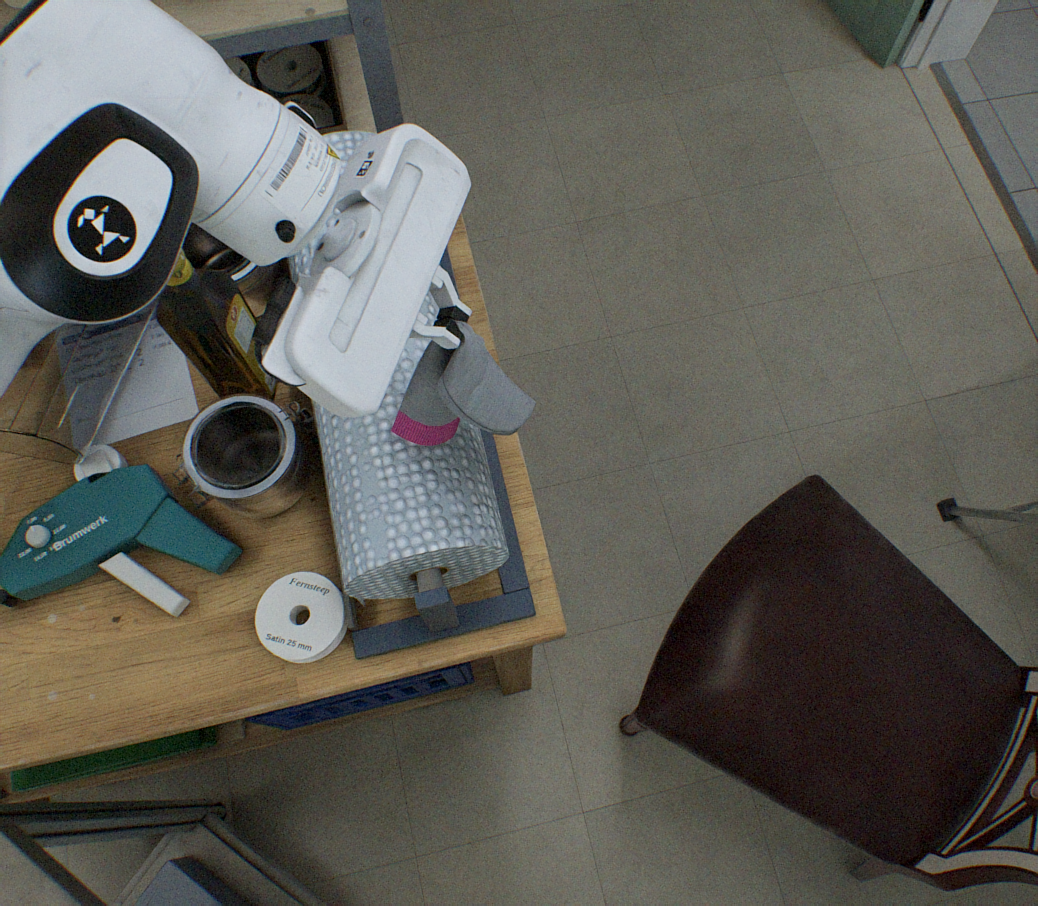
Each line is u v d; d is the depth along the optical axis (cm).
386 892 165.8
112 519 96.3
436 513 80.0
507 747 175.3
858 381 204.7
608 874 167.3
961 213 221.7
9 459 102.7
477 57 237.9
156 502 97.1
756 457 197.7
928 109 233.5
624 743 175.7
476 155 226.5
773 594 134.0
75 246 42.8
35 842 96.5
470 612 95.6
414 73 235.8
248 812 170.6
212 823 157.1
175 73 45.4
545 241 217.5
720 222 219.9
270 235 51.4
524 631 96.1
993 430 200.6
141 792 171.6
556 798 172.0
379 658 95.0
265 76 124.0
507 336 208.1
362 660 94.9
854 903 165.6
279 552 99.0
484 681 162.2
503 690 167.7
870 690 128.7
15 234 41.9
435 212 60.6
